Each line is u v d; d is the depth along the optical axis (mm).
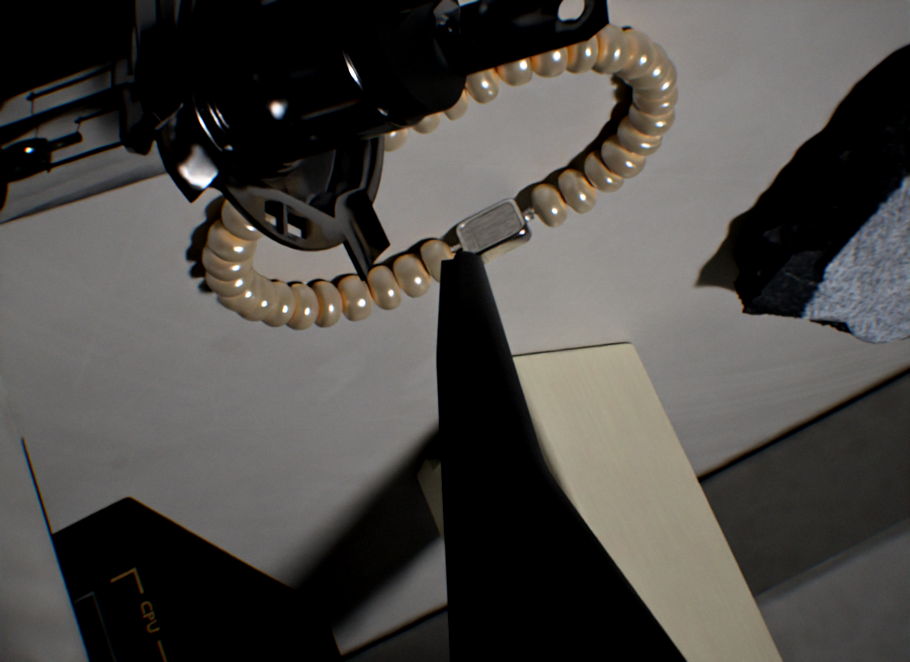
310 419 337
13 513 248
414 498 389
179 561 345
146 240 264
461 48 195
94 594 330
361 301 292
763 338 386
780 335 388
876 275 328
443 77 190
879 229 316
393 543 408
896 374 439
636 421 348
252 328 299
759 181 322
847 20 285
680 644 322
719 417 417
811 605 405
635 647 106
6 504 247
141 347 291
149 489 337
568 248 317
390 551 411
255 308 281
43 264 259
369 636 458
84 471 320
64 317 274
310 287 295
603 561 113
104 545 334
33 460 310
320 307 291
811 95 302
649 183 307
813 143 317
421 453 370
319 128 188
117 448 318
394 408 346
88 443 312
